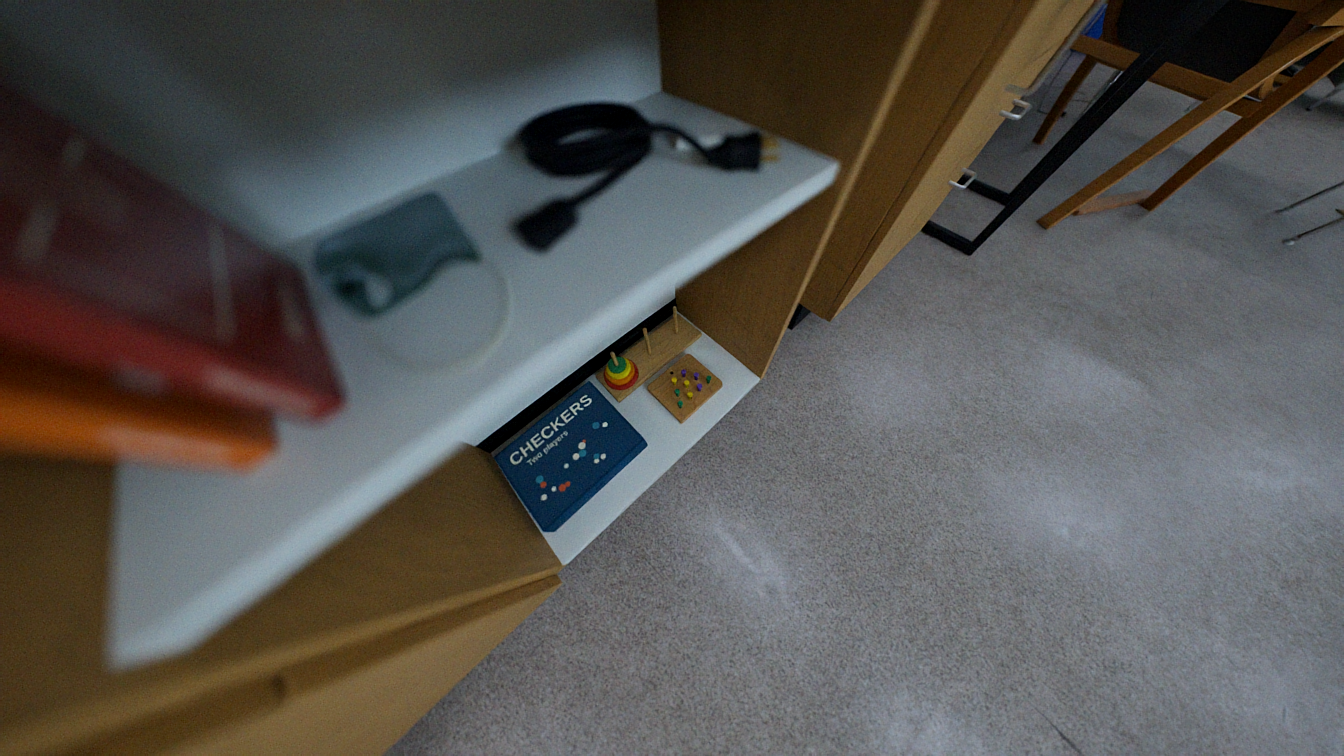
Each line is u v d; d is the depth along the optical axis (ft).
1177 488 1.932
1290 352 2.506
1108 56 2.873
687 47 0.869
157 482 0.383
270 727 0.421
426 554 0.783
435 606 0.702
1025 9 0.796
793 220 1.016
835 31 0.612
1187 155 4.469
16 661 0.251
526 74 0.757
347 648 0.537
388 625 0.595
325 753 0.663
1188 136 4.849
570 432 1.636
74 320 0.227
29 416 0.238
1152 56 1.675
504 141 0.825
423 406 0.440
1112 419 2.191
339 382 0.458
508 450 1.587
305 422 0.428
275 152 0.556
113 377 0.297
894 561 1.765
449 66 0.650
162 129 0.458
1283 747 1.310
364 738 0.809
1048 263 3.077
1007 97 1.463
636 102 0.990
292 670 0.448
